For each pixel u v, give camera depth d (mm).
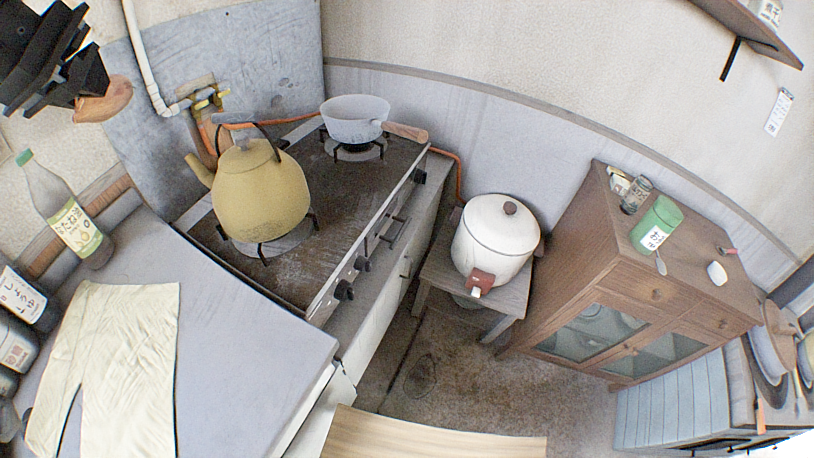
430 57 742
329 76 941
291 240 474
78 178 309
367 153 685
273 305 341
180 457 180
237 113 323
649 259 415
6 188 158
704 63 319
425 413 864
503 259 729
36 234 235
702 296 353
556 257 813
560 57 563
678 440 376
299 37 736
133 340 264
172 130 494
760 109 246
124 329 271
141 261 364
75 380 190
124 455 151
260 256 411
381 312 768
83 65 88
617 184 555
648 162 598
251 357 287
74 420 151
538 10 505
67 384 179
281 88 777
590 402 830
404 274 919
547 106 677
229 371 269
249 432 222
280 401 254
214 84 518
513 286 871
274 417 240
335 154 632
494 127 811
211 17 442
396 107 923
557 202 874
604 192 570
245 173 353
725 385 311
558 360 827
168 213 559
